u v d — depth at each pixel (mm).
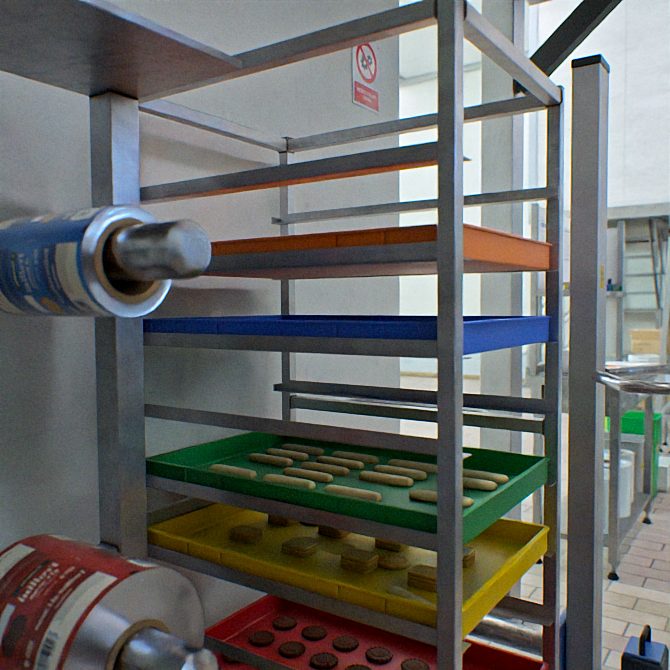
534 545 1115
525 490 1069
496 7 2502
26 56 811
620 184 6912
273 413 1576
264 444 1450
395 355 873
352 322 915
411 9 810
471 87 10507
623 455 3513
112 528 977
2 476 1029
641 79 6757
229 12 1424
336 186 1777
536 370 3094
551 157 1158
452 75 784
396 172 2048
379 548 1186
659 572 3039
